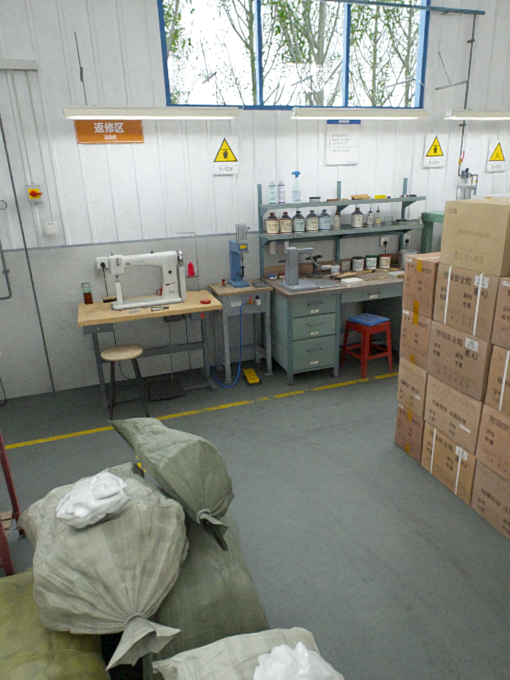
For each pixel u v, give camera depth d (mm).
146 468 1866
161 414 3600
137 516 1580
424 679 1675
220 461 1889
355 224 4314
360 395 3794
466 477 2503
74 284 3848
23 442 3280
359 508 2531
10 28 3222
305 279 4081
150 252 3636
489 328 2191
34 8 3231
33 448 3203
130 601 1477
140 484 1821
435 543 2278
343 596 2012
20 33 3248
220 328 4391
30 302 3779
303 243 4405
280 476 2819
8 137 3408
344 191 4401
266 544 2308
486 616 1901
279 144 4057
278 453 3050
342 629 1868
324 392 3867
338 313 3954
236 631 1701
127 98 3569
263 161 4067
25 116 3403
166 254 3640
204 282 4205
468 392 2370
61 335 3937
